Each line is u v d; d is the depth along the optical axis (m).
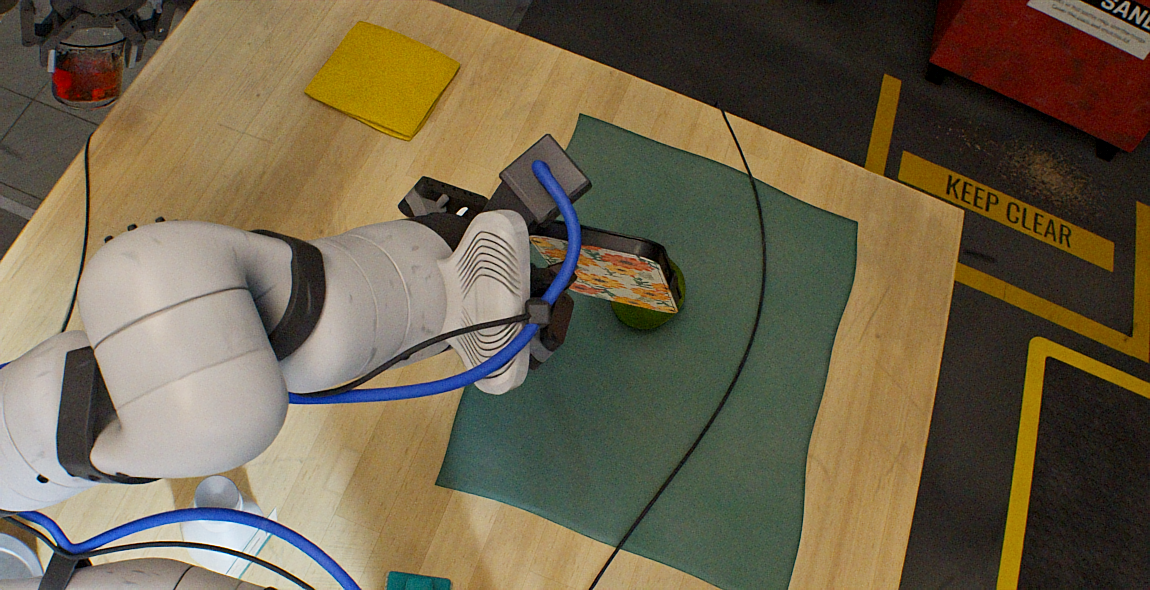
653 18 2.630
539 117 1.263
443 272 0.586
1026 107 2.743
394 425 1.041
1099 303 2.455
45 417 0.475
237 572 0.913
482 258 0.575
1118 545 2.133
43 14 2.305
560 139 1.253
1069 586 2.063
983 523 2.105
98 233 1.082
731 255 1.214
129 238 0.446
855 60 2.696
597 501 1.038
